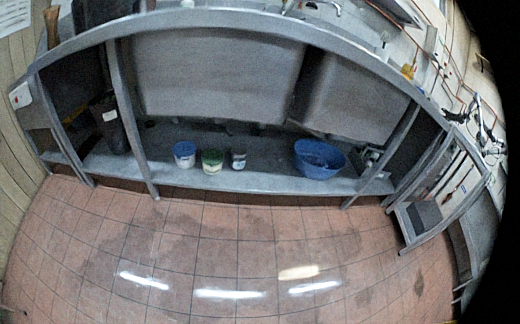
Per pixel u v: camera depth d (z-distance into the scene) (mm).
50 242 527
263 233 814
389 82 346
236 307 529
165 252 692
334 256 697
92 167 780
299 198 994
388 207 859
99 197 850
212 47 374
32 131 656
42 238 515
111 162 827
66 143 619
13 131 448
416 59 516
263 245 764
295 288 589
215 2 619
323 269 649
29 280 264
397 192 799
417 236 545
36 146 721
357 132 529
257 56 386
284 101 483
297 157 842
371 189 825
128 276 564
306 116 535
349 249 717
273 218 883
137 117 1189
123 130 796
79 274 479
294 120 905
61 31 536
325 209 935
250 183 812
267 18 277
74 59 559
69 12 452
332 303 498
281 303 538
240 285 609
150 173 765
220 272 652
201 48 376
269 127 1217
